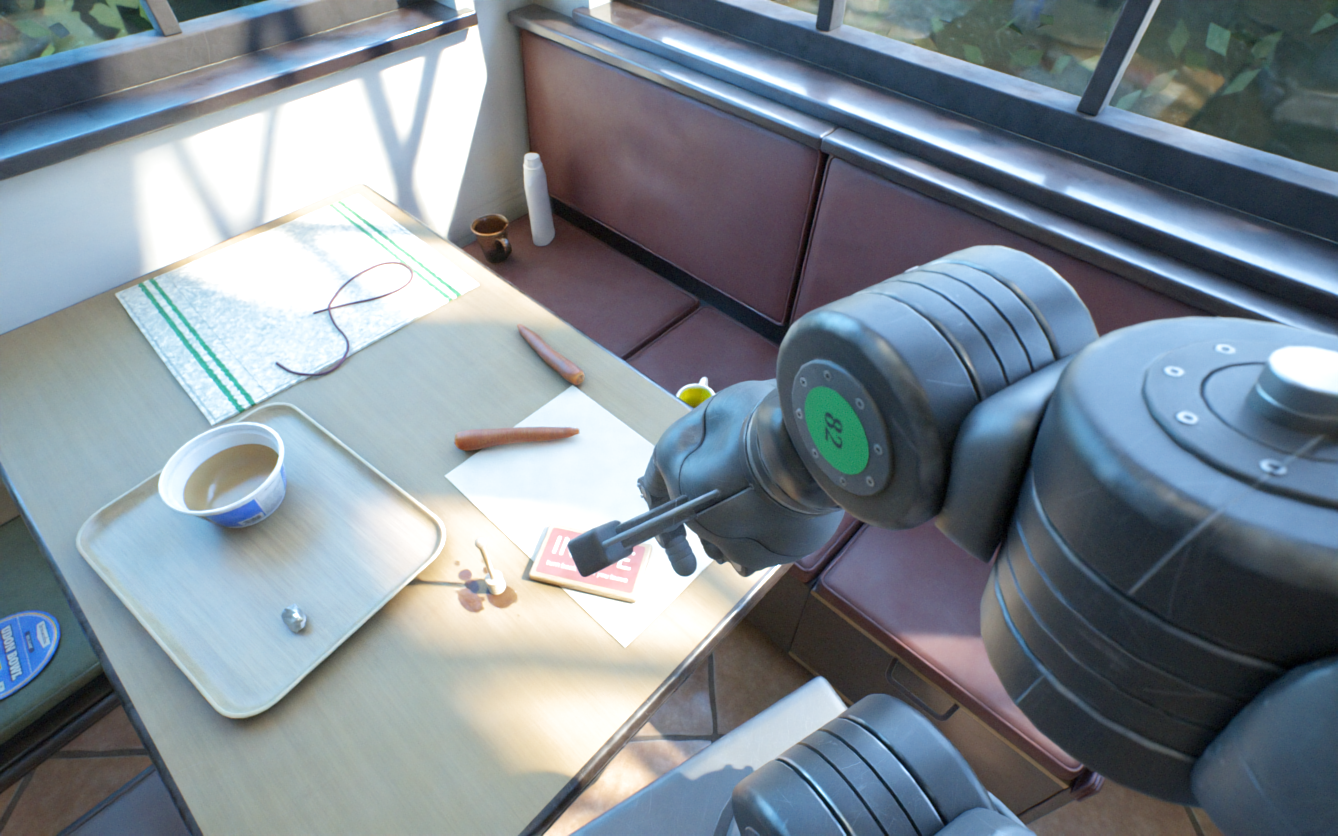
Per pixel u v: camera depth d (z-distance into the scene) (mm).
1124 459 129
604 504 906
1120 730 153
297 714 731
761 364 1474
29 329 1131
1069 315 195
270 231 1310
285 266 1238
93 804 1317
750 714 1426
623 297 1628
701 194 1427
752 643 1526
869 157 1105
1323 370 125
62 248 1170
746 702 1442
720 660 1501
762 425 255
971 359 182
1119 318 980
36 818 1303
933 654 1067
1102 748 159
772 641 1529
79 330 1130
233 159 1289
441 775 693
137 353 1095
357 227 1319
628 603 814
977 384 182
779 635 1397
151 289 1194
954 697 1051
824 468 222
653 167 1485
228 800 678
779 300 1428
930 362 179
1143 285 926
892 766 399
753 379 1445
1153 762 152
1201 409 134
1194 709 137
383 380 1056
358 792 682
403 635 789
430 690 748
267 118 1295
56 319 1148
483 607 812
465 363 1080
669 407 1020
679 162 1427
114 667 764
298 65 1266
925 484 183
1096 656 147
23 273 1150
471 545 867
